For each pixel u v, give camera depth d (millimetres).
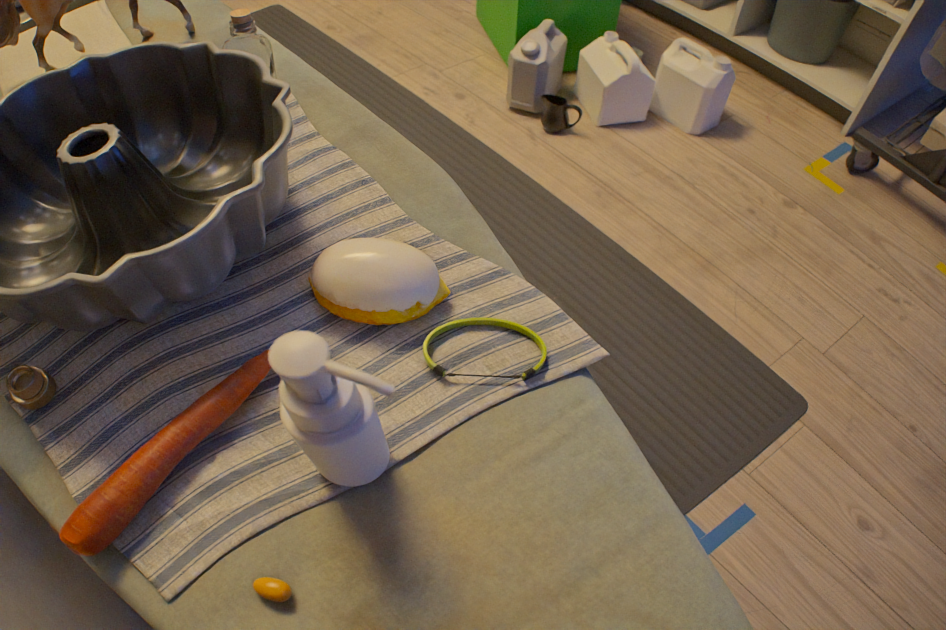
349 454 299
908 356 1379
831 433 1282
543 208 1638
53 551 730
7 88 593
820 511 1186
